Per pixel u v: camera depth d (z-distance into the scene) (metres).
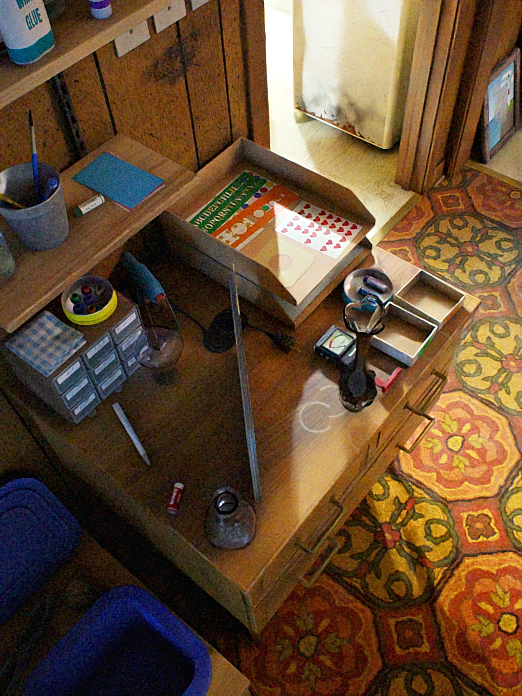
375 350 1.207
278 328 1.246
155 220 1.320
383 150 2.638
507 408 1.940
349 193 1.277
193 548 1.013
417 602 1.638
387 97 2.406
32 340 1.054
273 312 1.247
